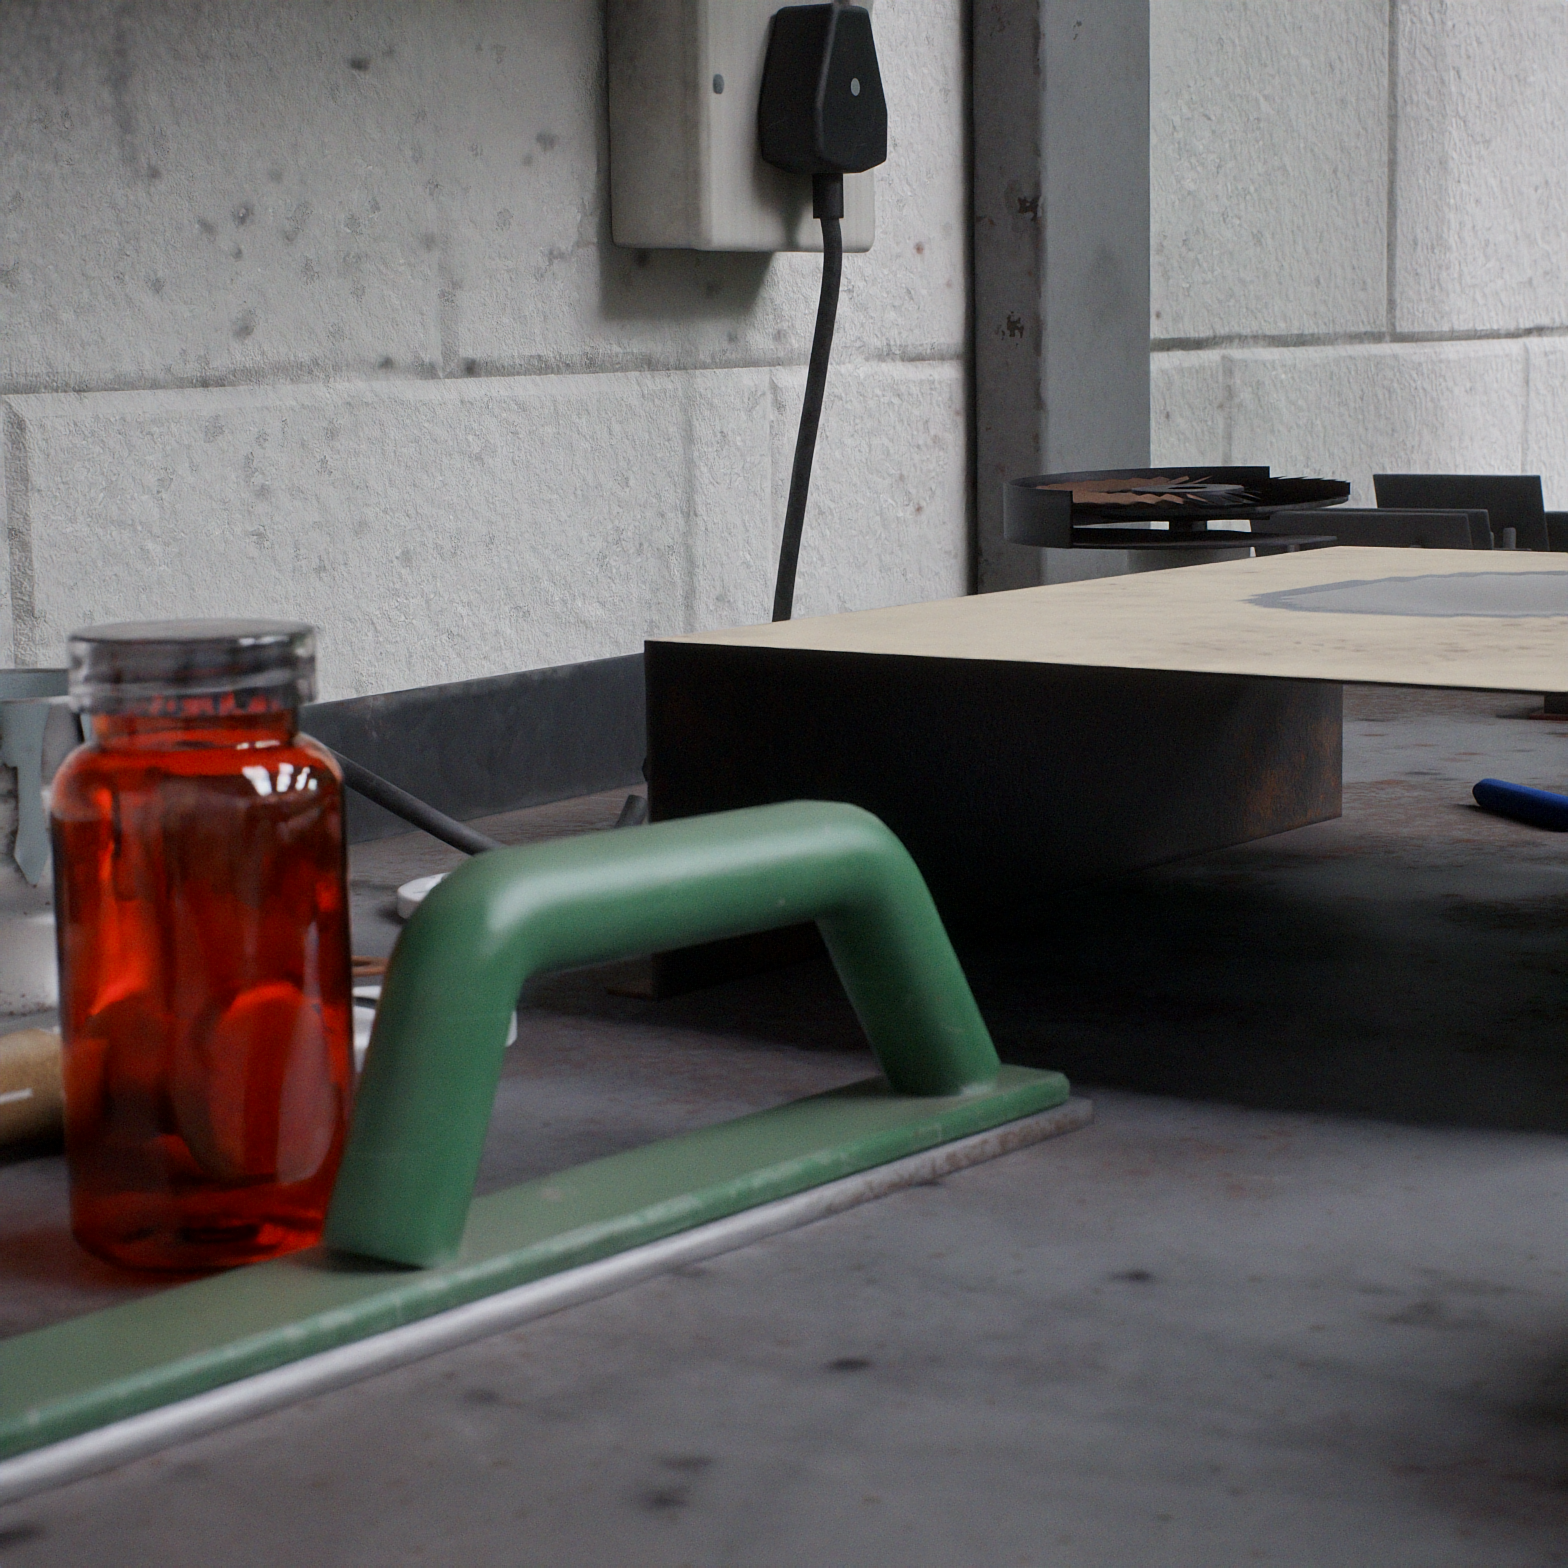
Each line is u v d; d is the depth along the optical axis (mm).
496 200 1140
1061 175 1397
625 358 1209
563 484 1180
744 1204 574
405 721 1043
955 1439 472
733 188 1182
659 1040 739
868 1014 626
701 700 786
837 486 1334
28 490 965
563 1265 539
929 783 865
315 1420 485
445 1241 525
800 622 807
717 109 1171
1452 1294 538
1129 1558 426
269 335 1049
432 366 1118
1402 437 1809
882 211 1349
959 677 872
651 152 1180
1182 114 1565
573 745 1117
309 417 1065
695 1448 470
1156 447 1567
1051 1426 477
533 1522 442
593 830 1048
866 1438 473
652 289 1219
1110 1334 520
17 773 770
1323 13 1689
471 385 1136
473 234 1130
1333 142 1709
